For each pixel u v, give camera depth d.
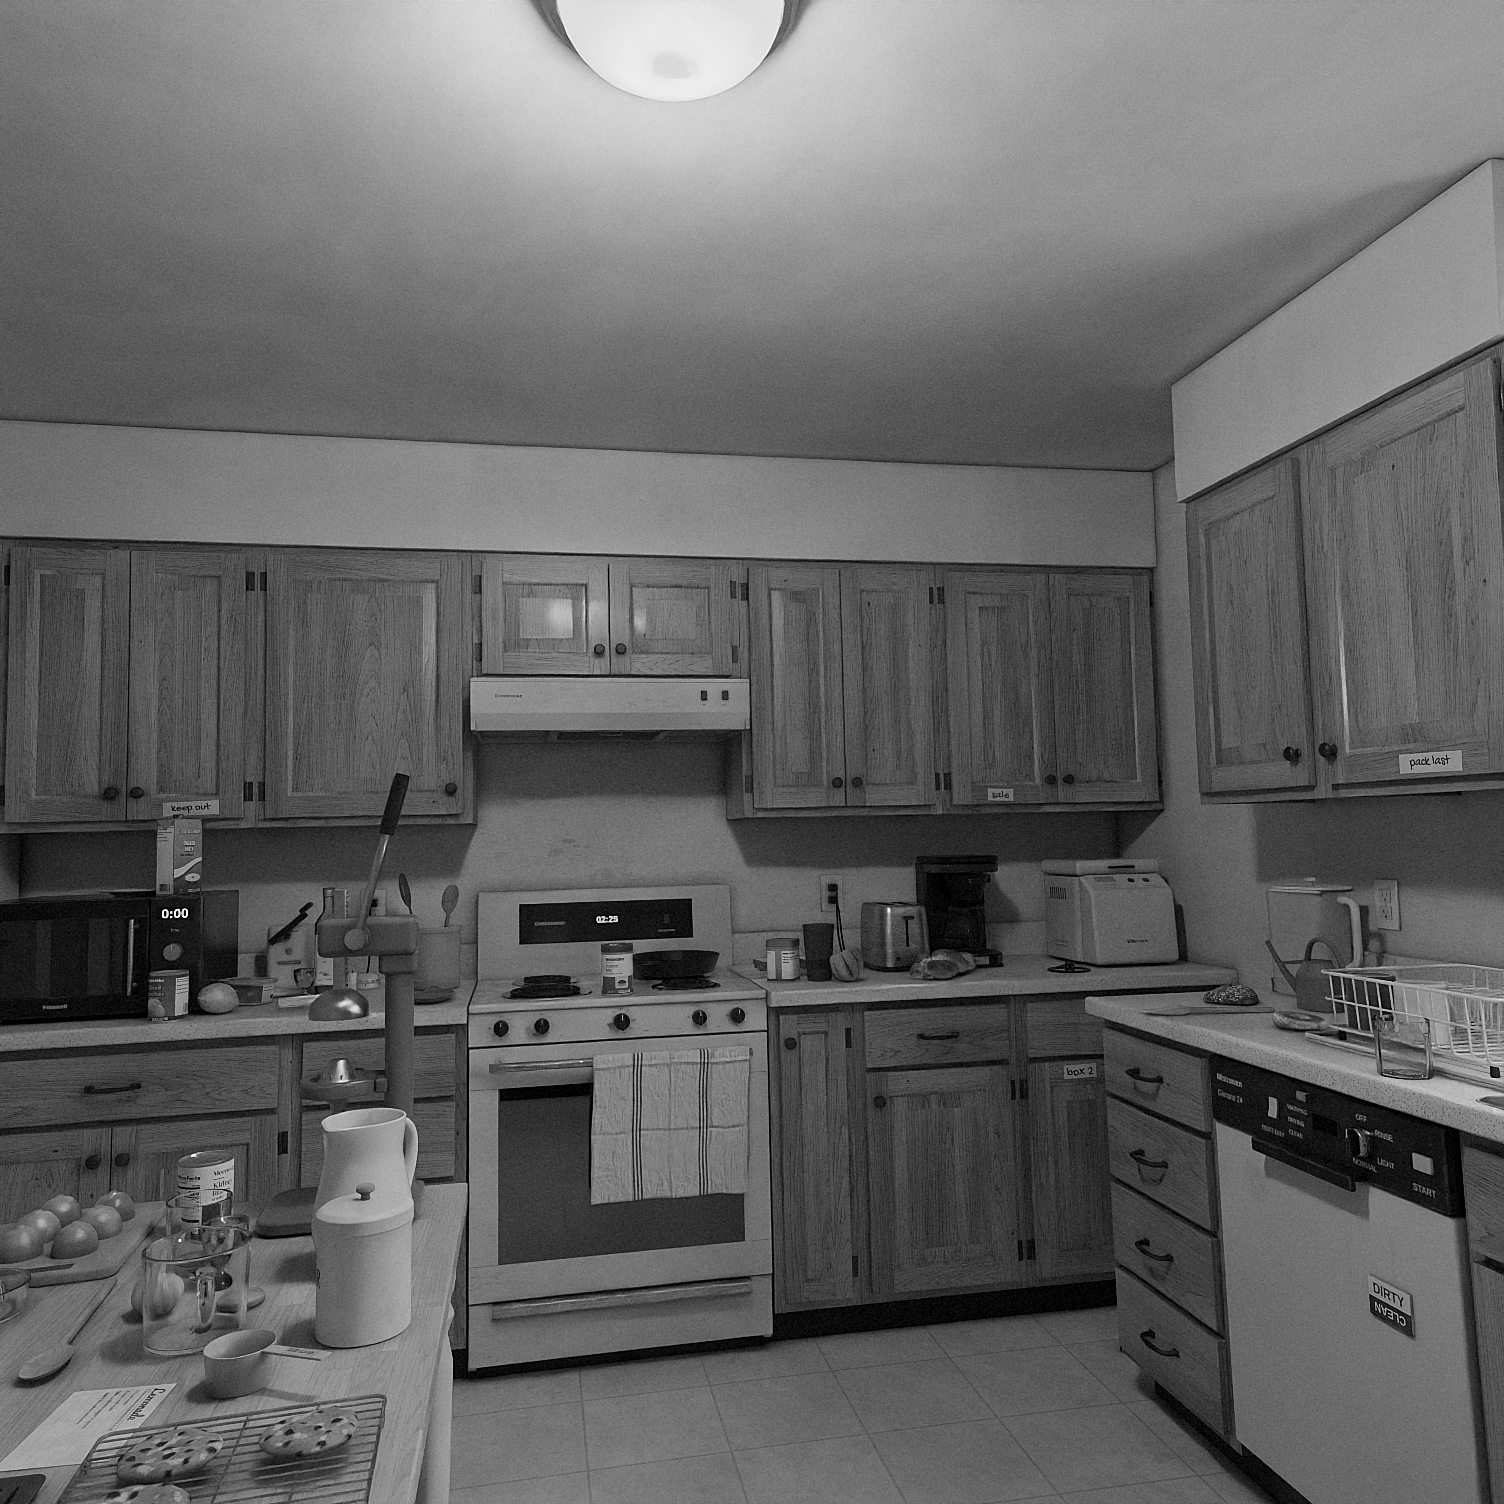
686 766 3.633
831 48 1.667
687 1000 2.977
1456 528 2.071
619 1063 2.870
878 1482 2.382
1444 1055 1.999
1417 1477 1.812
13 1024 2.790
